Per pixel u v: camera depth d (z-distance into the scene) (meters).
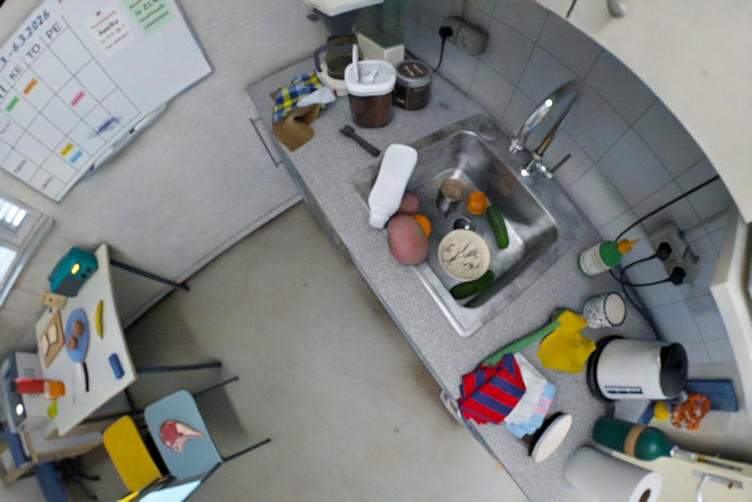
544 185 0.680
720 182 0.251
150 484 0.689
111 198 0.761
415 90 0.674
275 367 1.385
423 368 1.385
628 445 0.346
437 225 0.829
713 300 0.339
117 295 1.163
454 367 0.546
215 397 1.317
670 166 0.349
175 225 1.149
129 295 1.246
